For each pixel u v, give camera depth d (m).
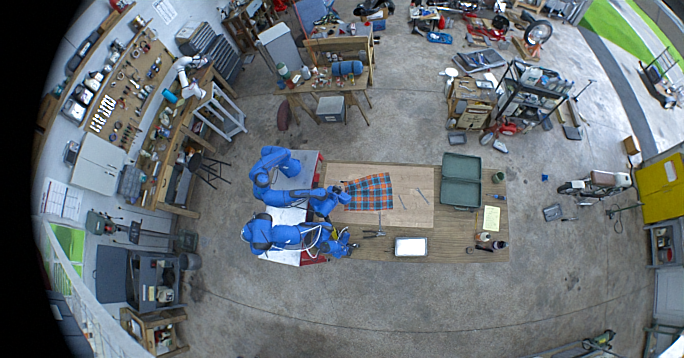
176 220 2.391
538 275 2.251
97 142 0.893
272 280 2.226
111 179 1.135
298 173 1.731
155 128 1.864
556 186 2.603
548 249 2.346
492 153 2.733
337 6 3.872
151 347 1.145
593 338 1.803
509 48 3.459
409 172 1.724
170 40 1.688
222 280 2.181
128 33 0.952
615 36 4.458
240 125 2.623
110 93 1.000
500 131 2.797
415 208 1.638
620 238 2.345
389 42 3.385
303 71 2.040
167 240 2.169
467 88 2.375
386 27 3.543
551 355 1.828
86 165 0.774
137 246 1.588
